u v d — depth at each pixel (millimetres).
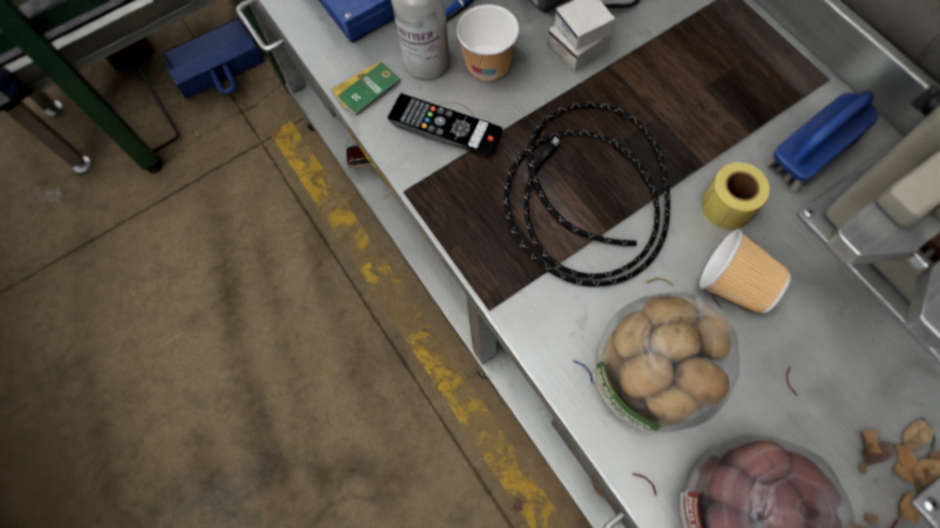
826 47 987
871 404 813
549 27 1049
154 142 2000
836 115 871
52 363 1747
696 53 1017
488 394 1683
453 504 1586
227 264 1841
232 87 1962
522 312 872
